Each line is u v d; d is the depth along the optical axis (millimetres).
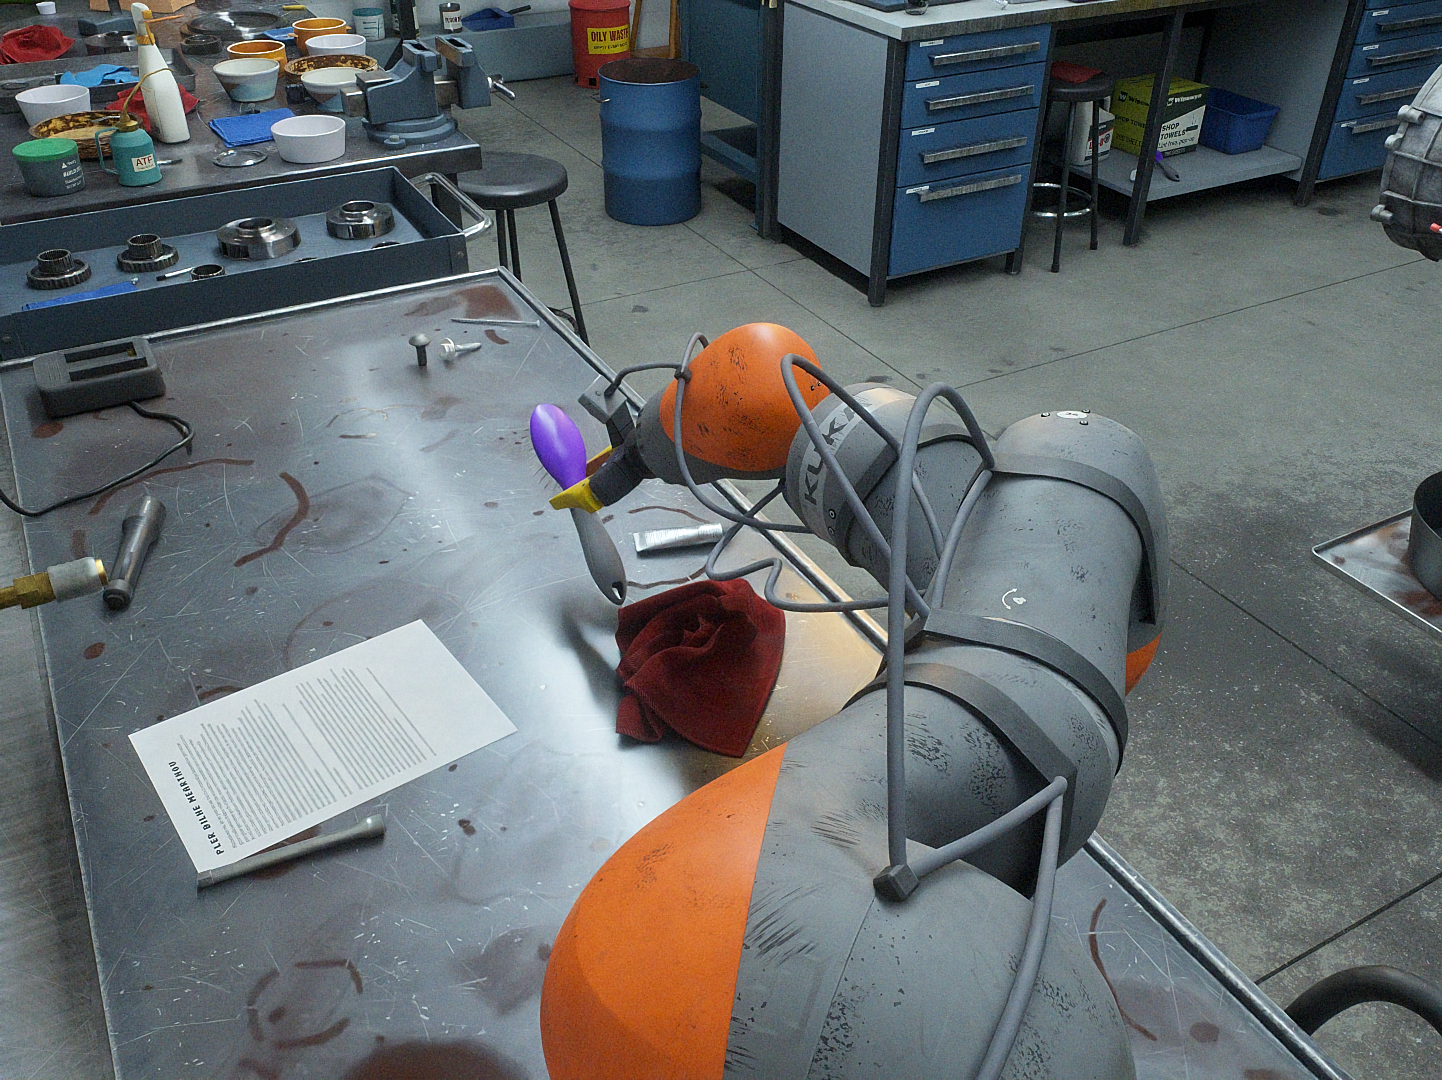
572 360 1825
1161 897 1012
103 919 1001
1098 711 643
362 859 1053
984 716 598
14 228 2260
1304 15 4706
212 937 987
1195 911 2105
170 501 1506
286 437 1634
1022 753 591
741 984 450
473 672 1252
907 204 3938
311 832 1077
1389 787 2345
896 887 463
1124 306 4140
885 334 3949
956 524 714
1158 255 4511
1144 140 4370
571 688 1234
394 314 1951
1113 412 3539
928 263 4104
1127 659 808
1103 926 1003
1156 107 4286
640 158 4568
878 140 3848
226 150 2647
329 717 1195
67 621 1314
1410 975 846
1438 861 2198
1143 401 3595
